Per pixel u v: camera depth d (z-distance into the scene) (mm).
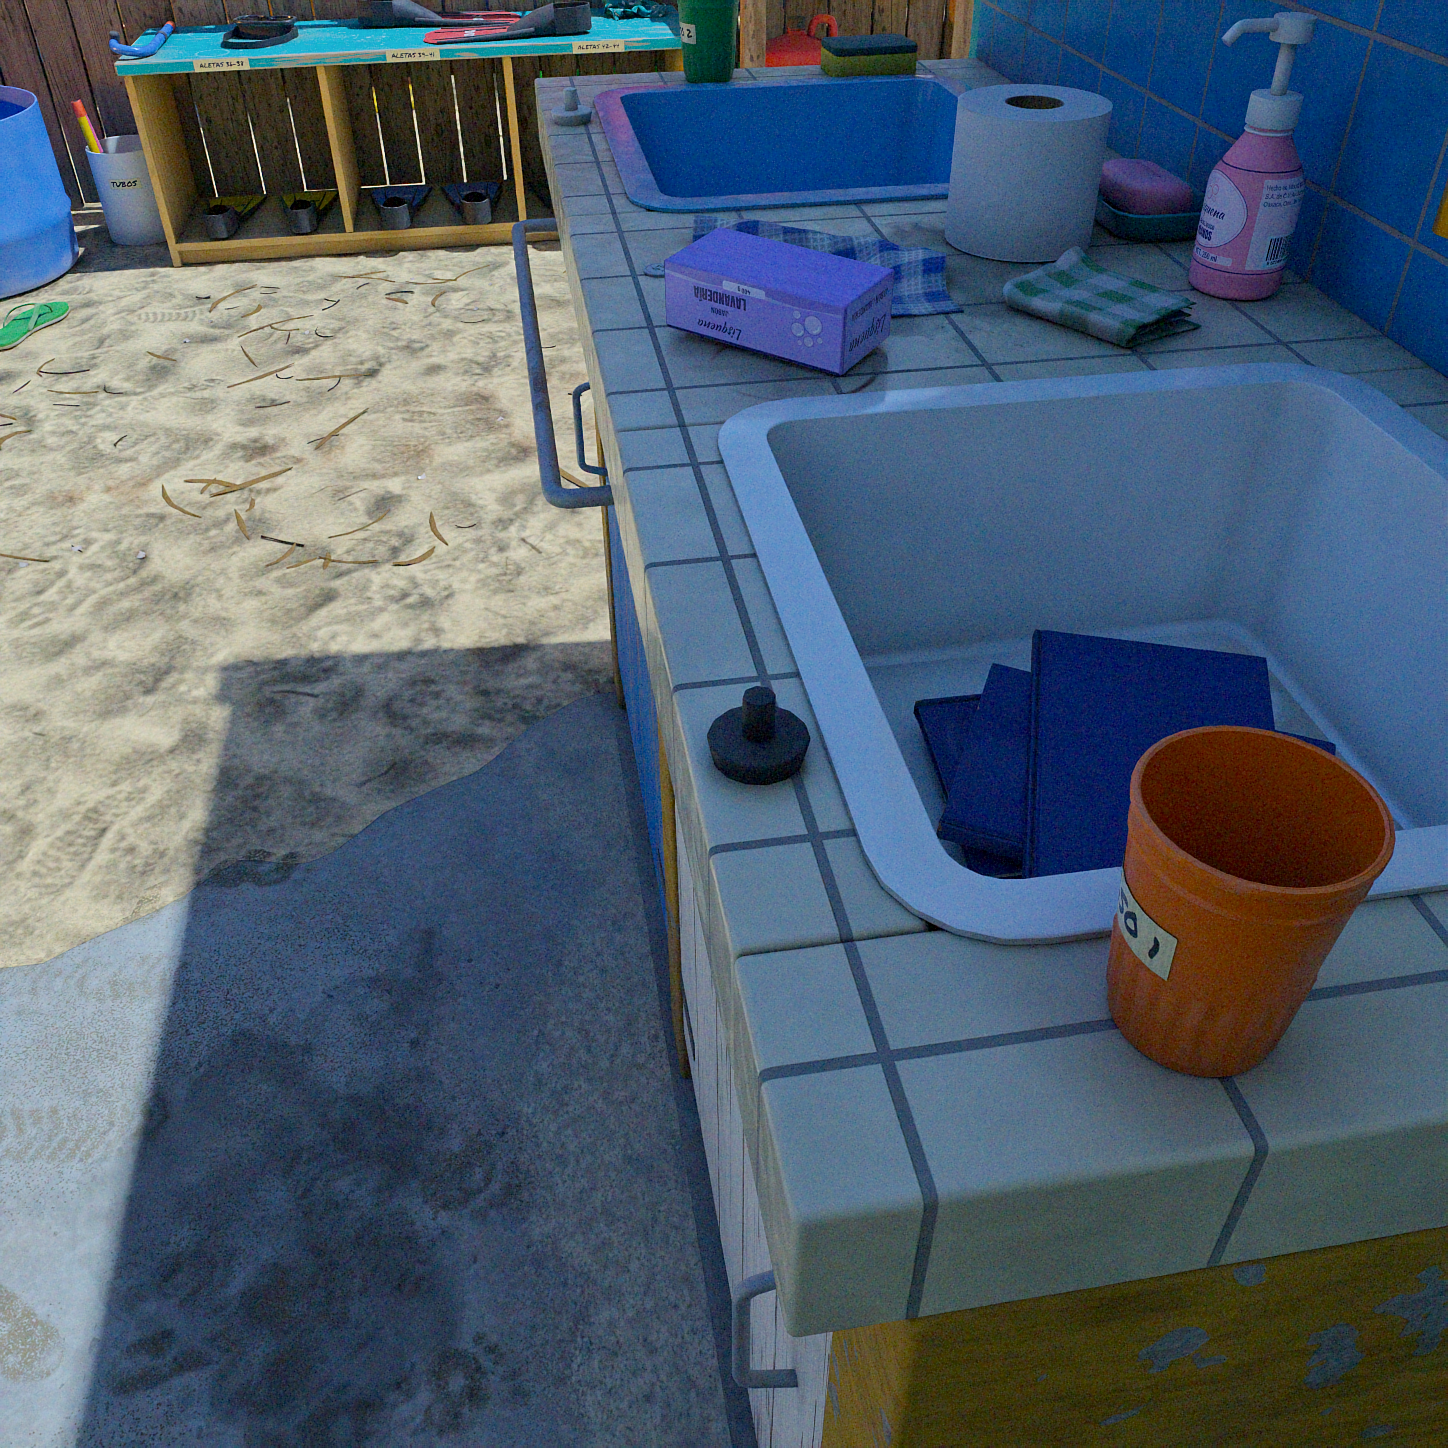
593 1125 1351
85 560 2255
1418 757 704
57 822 1722
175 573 2228
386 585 2186
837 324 774
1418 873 454
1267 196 846
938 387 775
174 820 1725
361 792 1765
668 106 1374
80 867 1656
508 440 2600
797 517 654
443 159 3758
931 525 794
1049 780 672
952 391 770
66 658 2016
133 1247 1249
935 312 878
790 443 750
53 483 2483
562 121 1272
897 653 836
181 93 3542
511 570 2218
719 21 1362
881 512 784
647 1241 1250
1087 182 931
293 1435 1112
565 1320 1190
